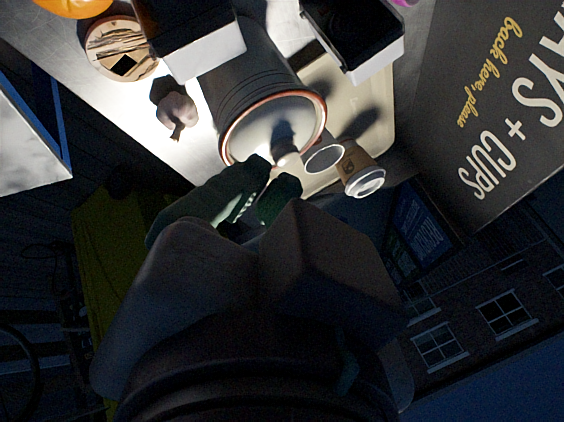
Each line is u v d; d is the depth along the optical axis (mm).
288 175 188
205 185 141
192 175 591
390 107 637
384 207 1276
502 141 488
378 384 66
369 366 68
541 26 336
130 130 441
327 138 530
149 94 405
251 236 954
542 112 392
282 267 73
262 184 183
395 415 70
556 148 399
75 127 1467
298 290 65
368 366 67
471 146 574
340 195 950
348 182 662
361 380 63
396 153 889
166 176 2059
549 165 425
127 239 1666
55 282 2636
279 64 325
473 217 705
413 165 865
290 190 184
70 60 330
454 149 635
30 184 495
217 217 129
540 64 361
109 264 1705
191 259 77
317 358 60
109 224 1770
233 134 316
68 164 522
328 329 68
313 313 68
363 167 643
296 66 470
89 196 1909
